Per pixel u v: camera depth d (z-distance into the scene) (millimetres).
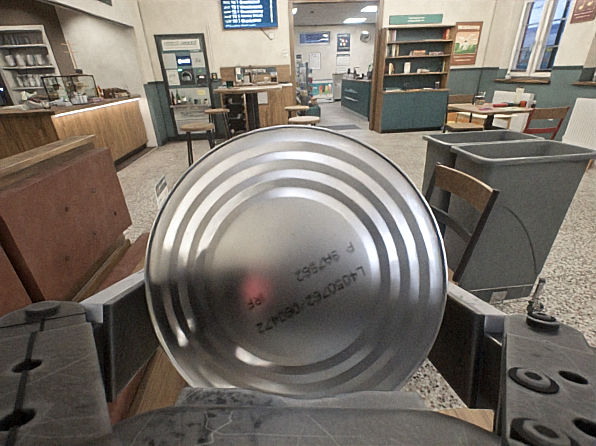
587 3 4019
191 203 79
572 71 4300
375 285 74
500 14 5546
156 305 79
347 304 75
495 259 1423
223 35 5504
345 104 9634
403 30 5693
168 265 79
